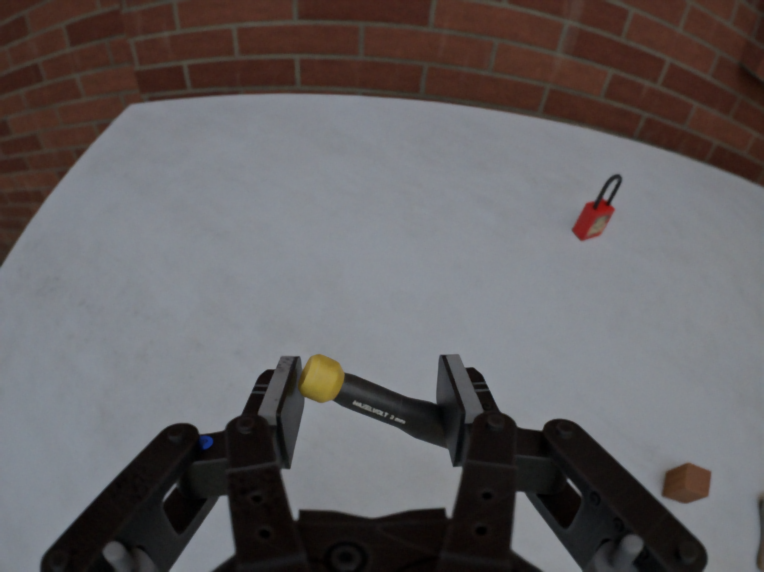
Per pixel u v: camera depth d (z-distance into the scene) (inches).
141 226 15.06
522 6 22.55
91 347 11.30
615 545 2.41
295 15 24.44
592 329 13.23
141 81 28.17
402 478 9.82
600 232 16.31
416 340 12.59
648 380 11.93
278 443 4.06
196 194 16.47
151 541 2.57
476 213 16.68
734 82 22.24
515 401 11.40
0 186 37.13
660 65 23.60
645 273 15.30
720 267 16.20
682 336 13.22
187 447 3.31
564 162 20.28
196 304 12.83
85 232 14.69
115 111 30.42
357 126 20.68
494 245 15.53
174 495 3.51
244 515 2.43
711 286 15.21
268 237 15.00
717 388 11.67
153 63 26.88
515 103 29.24
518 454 3.58
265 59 27.41
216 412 10.55
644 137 29.47
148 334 11.91
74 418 9.64
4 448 8.31
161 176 17.29
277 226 15.40
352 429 10.63
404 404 5.16
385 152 19.15
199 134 19.79
